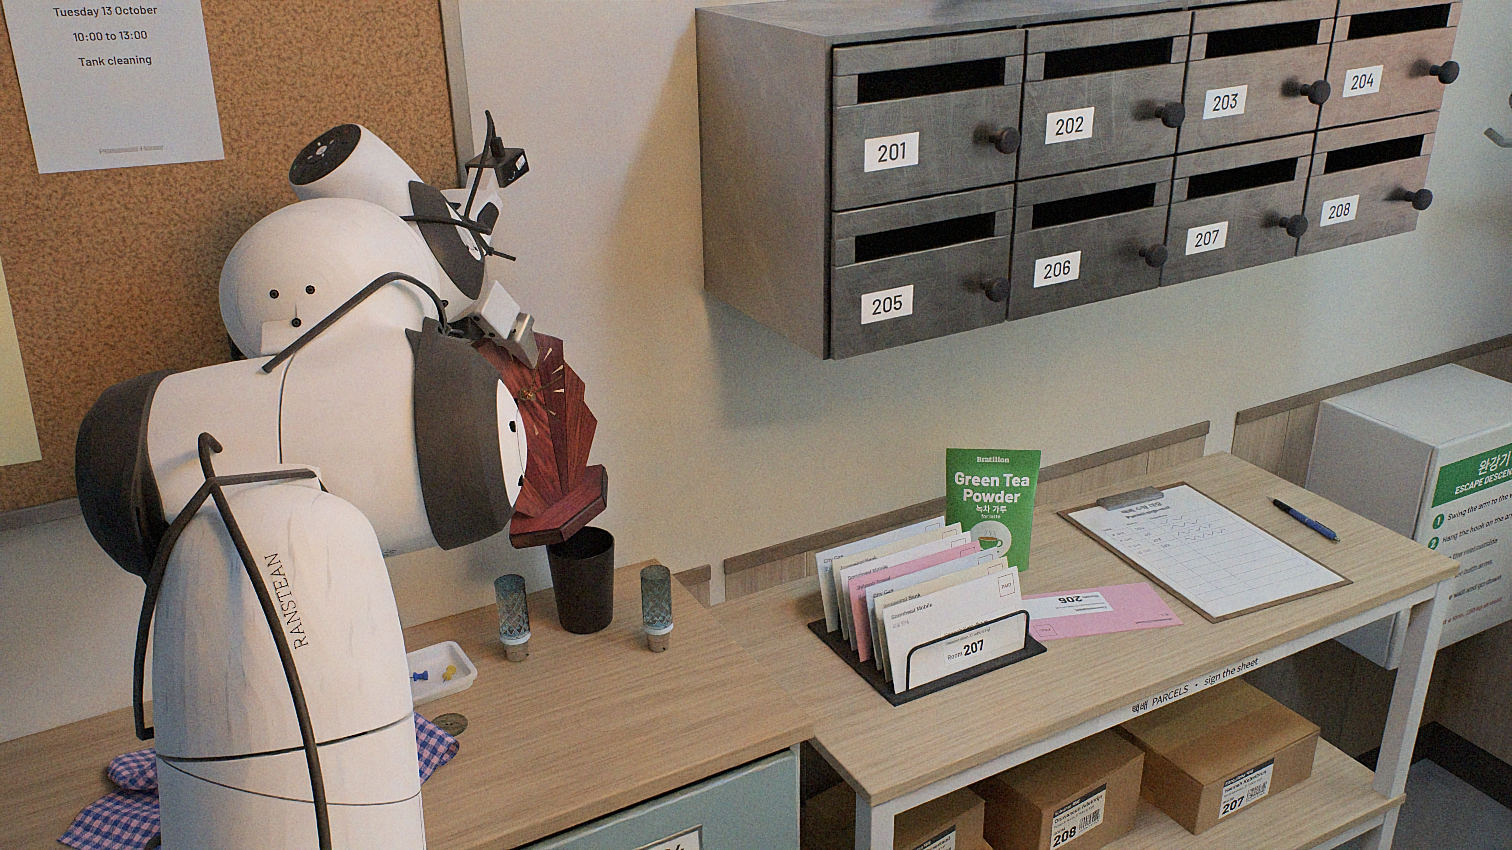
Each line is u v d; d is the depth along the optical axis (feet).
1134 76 4.380
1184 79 4.507
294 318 2.239
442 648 4.596
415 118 4.122
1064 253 4.516
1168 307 6.163
